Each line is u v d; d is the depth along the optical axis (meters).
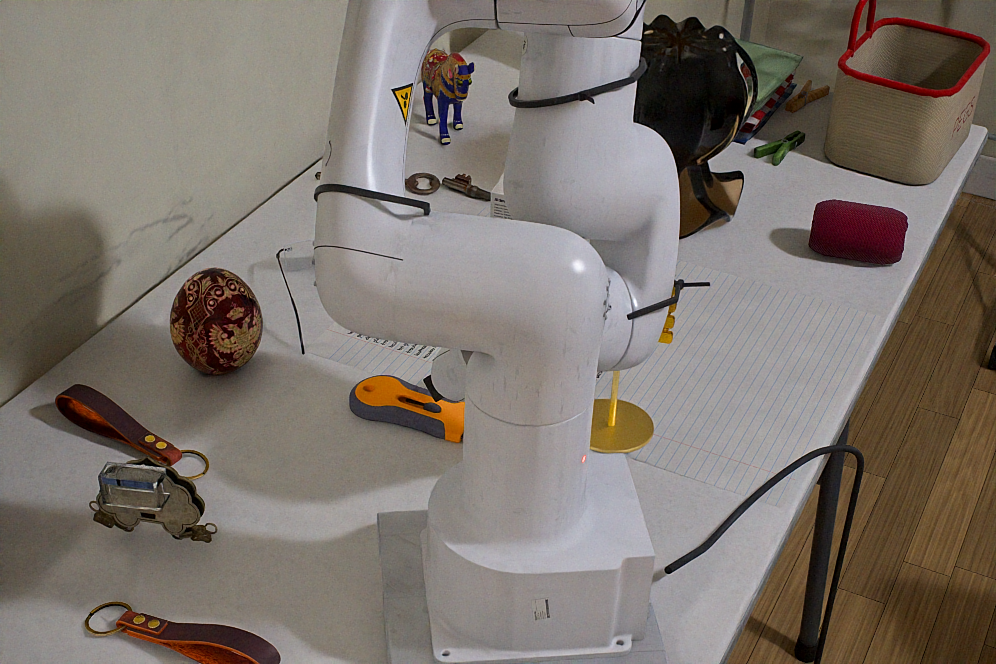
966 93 1.572
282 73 1.494
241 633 0.983
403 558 1.062
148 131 1.319
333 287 0.883
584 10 0.904
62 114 1.209
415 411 1.208
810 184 1.571
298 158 1.569
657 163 1.028
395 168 0.903
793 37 3.193
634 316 1.041
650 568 0.969
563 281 0.865
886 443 2.473
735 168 1.593
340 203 0.879
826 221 1.425
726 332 1.339
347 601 1.049
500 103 1.698
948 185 1.581
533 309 0.865
